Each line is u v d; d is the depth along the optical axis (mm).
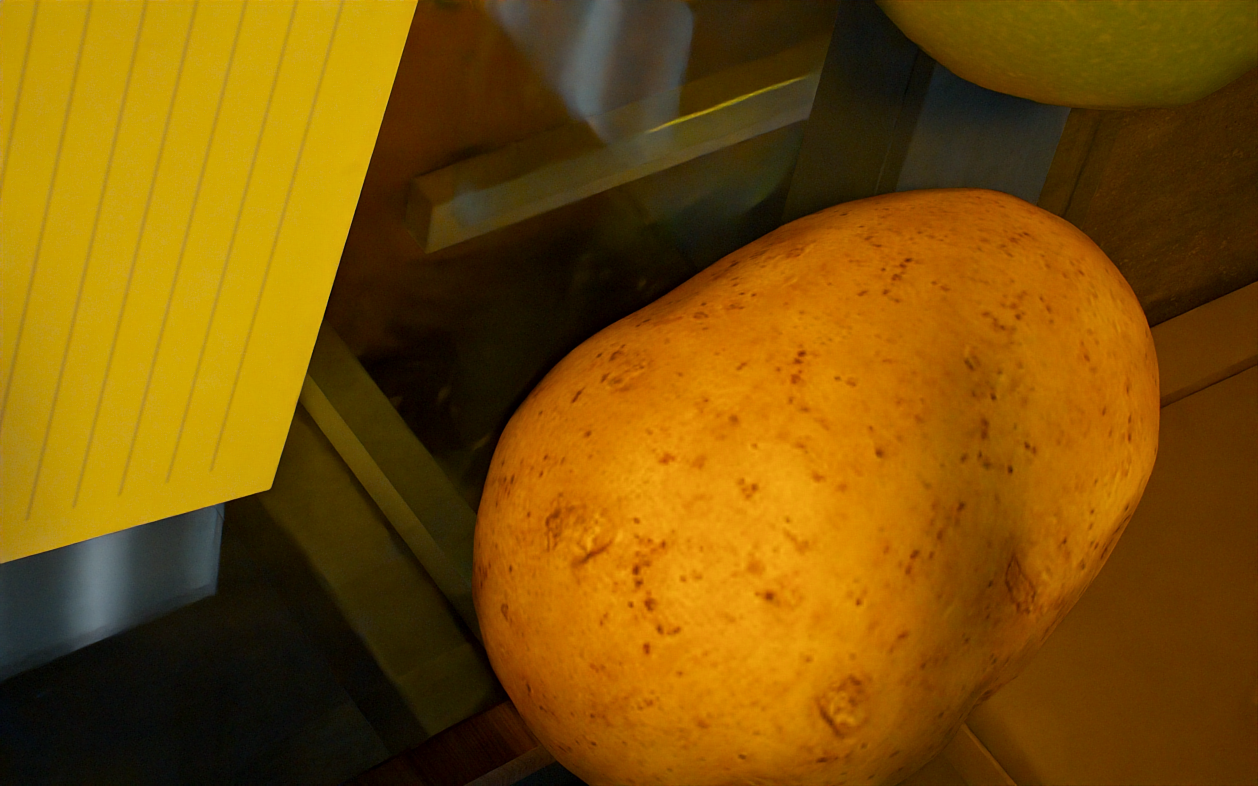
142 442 366
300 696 2391
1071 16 327
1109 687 2504
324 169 350
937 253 401
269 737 2408
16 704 2173
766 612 375
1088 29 329
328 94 341
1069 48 332
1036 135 476
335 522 718
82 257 336
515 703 402
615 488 381
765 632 376
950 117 458
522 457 395
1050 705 2483
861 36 458
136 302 347
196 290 352
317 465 729
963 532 386
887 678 383
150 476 372
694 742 382
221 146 337
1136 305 418
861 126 465
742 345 389
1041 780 2458
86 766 2283
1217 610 2575
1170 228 2691
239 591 2236
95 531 373
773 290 397
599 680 383
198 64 325
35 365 345
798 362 386
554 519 385
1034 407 394
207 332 358
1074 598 411
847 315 392
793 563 375
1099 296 409
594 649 382
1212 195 2693
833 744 384
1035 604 400
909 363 388
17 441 352
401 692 689
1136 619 2555
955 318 394
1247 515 2649
